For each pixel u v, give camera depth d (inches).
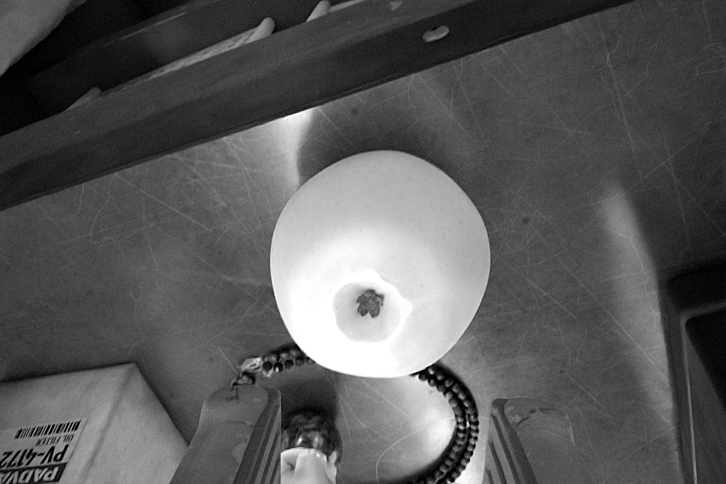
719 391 8.54
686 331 9.59
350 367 7.76
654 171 9.45
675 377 11.57
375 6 12.71
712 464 10.03
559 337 11.59
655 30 8.21
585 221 10.05
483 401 12.77
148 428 12.67
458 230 7.62
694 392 10.12
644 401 12.51
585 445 13.43
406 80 8.80
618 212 9.91
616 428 13.05
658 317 11.17
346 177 7.78
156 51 28.80
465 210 8.01
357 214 7.22
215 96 10.98
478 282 7.85
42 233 10.78
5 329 12.26
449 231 7.49
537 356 11.92
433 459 14.02
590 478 3.71
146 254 10.93
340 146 9.47
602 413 12.79
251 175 9.86
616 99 8.81
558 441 4.01
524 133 9.19
